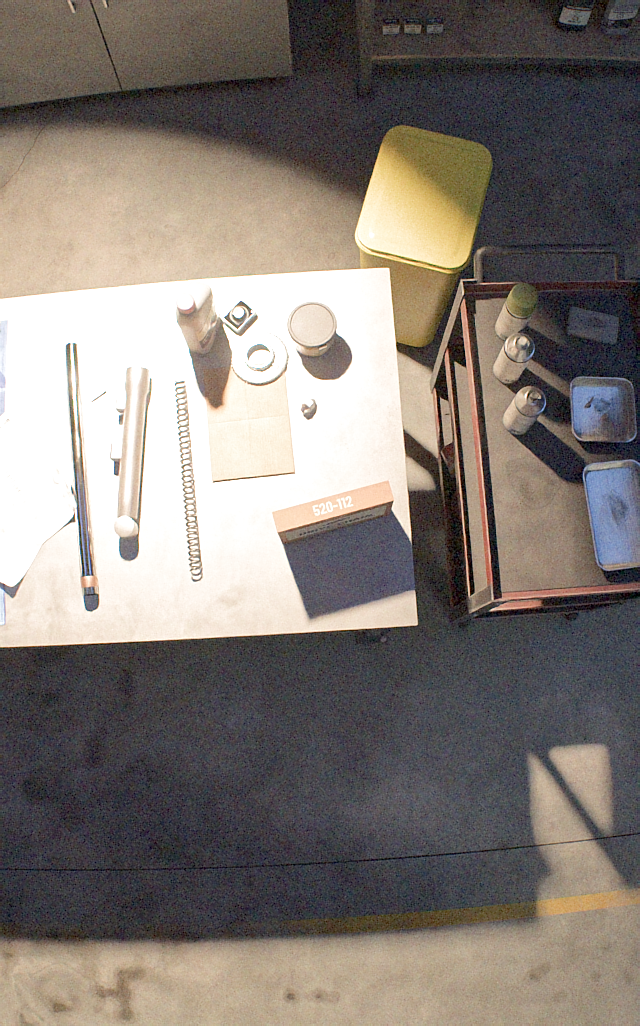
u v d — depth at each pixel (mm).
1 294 2906
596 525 1961
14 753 2660
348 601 1878
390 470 1923
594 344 2032
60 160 2990
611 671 2702
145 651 2713
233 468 1920
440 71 3048
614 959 2554
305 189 2964
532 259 2923
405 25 2779
